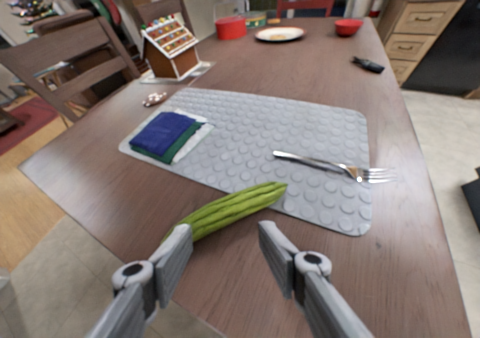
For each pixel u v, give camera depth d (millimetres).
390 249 168
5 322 741
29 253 970
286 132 299
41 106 2630
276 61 518
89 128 417
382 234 178
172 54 448
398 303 139
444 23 1054
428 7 1033
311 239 187
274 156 269
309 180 233
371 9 1458
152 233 217
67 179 305
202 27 1812
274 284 165
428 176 212
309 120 313
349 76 408
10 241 1042
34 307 774
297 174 242
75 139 394
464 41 1078
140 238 214
